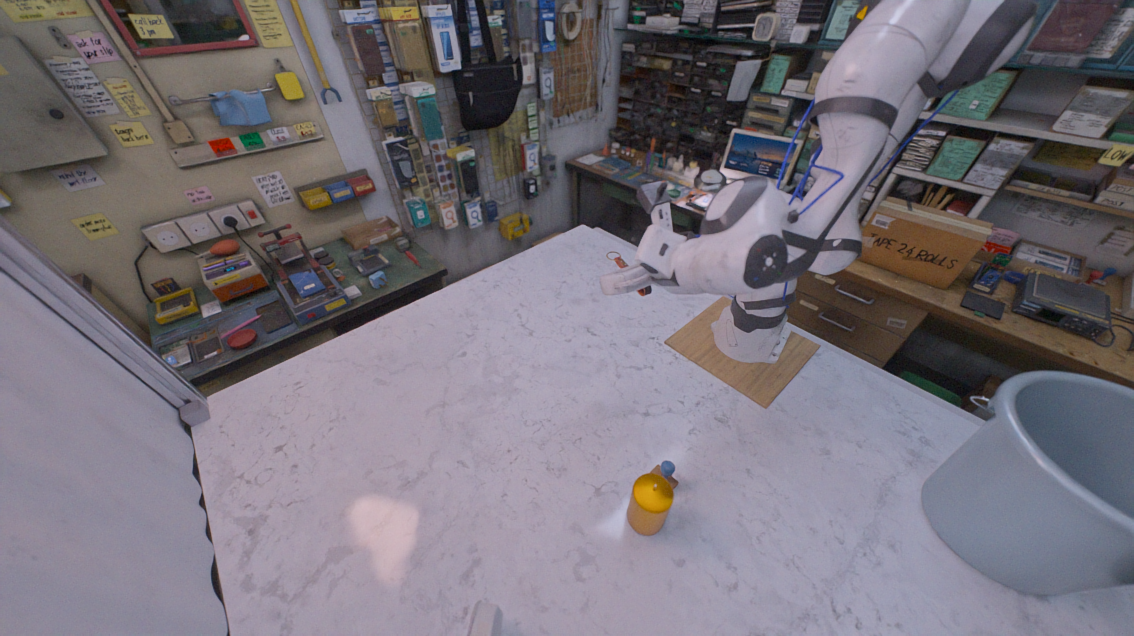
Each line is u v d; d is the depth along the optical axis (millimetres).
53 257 1125
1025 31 496
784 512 699
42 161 987
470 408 876
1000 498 551
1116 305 1228
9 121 925
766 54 1657
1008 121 1234
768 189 510
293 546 669
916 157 1402
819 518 690
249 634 580
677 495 724
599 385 919
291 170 1401
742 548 656
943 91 573
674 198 1844
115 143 1094
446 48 1415
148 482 615
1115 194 1147
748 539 666
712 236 533
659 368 956
